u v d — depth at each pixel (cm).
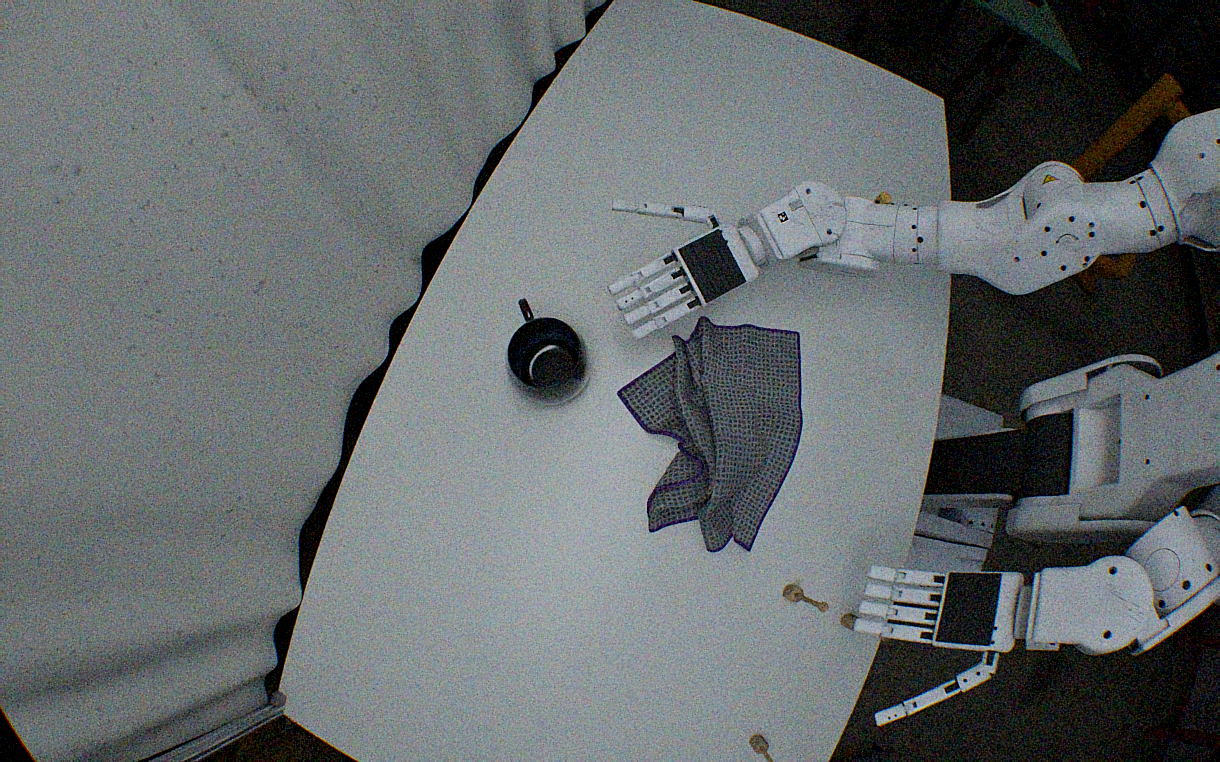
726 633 53.7
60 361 17.4
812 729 49.0
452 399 61.8
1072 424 45.5
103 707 18.1
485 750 47.3
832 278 69.0
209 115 23.7
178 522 30.8
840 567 56.3
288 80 30.5
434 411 61.2
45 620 14.1
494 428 60.9
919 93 84.8
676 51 83.3
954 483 64.2
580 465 59.9
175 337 28.7
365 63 37.3
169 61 18.1
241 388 38.7
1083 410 43.1
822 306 67.5
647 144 75.2
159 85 18.7
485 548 56.2
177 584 30.8
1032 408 52.9
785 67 83.5
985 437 61.2
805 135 77.7
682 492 56.4
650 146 75.1
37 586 14.2
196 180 25.9
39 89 10.2
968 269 47.8
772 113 78.9
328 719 46.5
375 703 48.2
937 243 48.4
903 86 85.0
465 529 56.8
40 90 10.3
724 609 54.7
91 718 15.9
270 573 46.9
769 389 63.2
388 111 44.2
